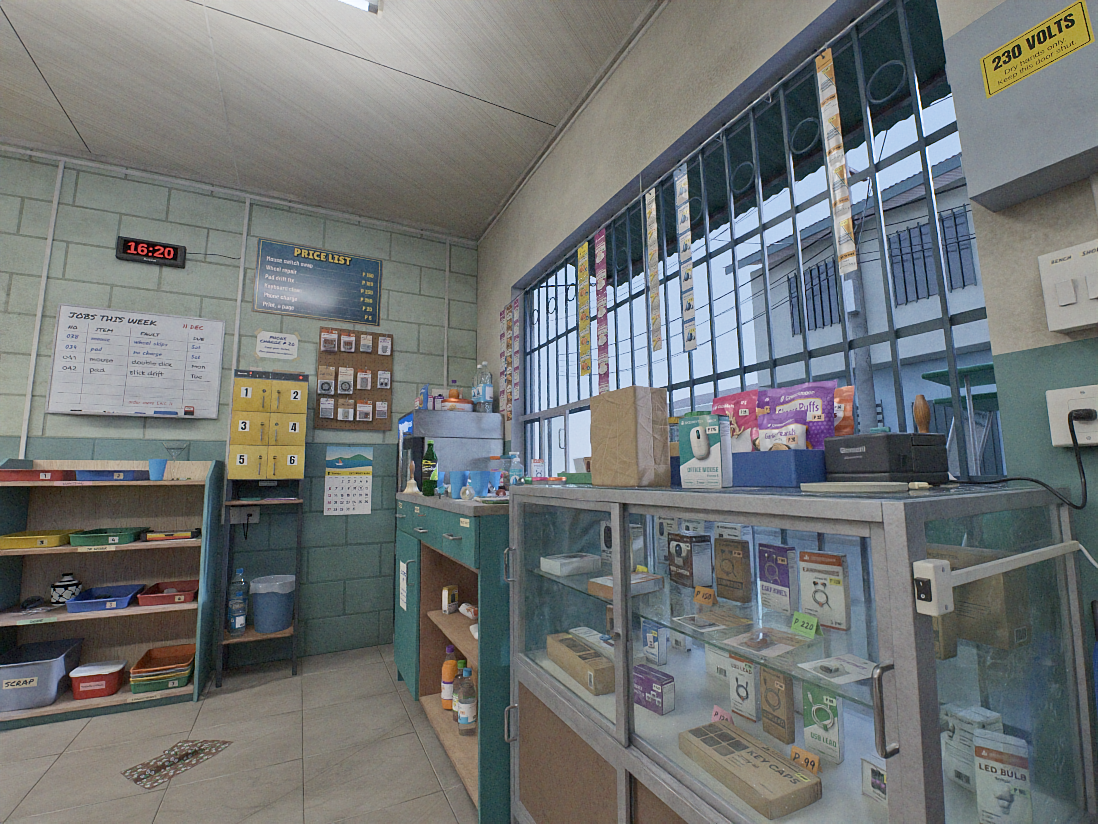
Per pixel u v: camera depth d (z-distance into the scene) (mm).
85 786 1469
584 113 2116
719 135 1539
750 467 843
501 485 2450
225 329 2622
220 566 2488
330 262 2915
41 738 1737
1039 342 748
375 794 1470
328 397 2812
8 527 1997
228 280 2655
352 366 2894
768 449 848
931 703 458
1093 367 691
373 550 2851
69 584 2090
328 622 2693
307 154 2484
